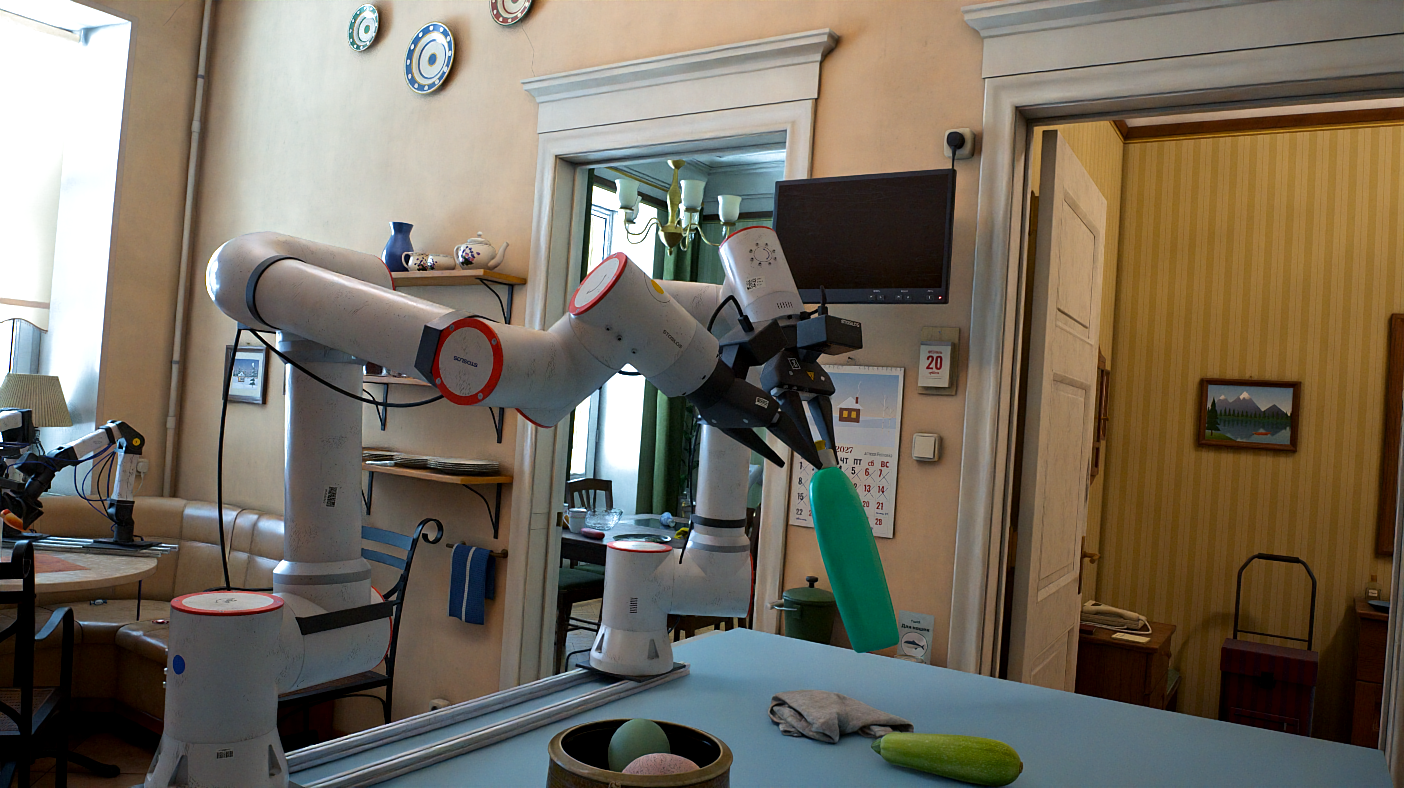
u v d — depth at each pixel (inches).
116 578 120.05
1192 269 164.98
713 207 308.07
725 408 40.04
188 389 170.99
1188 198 165.82
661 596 66.32
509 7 131.74
